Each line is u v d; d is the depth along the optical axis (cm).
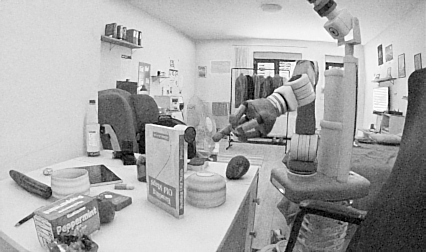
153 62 498.8
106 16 346.3
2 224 44.8
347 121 89.8
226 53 688.1
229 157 456.9
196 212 65.1
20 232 43.9
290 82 66.5
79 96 118.2
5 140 77.7
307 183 93.0
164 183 64.0
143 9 433.8
